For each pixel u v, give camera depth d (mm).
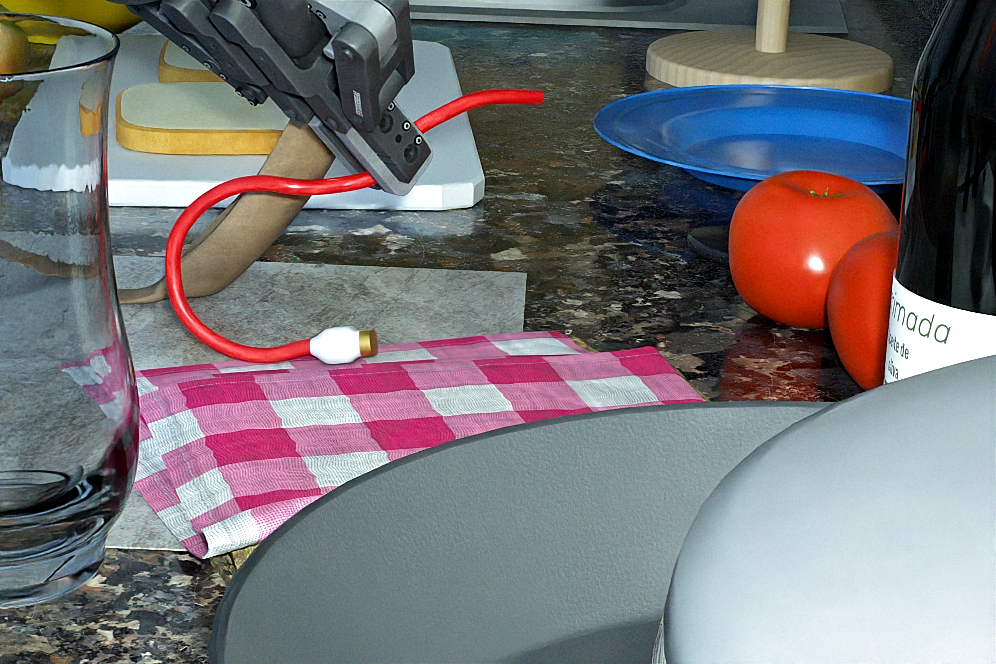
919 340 641
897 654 124
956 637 124
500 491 502
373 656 464
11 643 612
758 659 126
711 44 1334
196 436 723
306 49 737
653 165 1117
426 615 481
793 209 865
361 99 734
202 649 612
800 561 136
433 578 485
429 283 921
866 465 149
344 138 778
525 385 774
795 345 867
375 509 478
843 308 797
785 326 888
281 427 728
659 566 517
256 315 875
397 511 482
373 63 714
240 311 879
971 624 125
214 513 671
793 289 862
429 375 779
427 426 734
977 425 154
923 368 641
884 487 144
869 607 129
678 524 520
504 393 765
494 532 499
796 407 529
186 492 692
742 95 1185
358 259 952
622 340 866
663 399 768
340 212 1019
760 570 137
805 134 1162
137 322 862
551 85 1277
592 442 516
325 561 460
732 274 890
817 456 153
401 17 714
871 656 124
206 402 748
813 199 866
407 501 485
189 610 634
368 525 475
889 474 146
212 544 638
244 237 836
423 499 489
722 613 133
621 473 518
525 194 1058
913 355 644
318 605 453
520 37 1401
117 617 628
